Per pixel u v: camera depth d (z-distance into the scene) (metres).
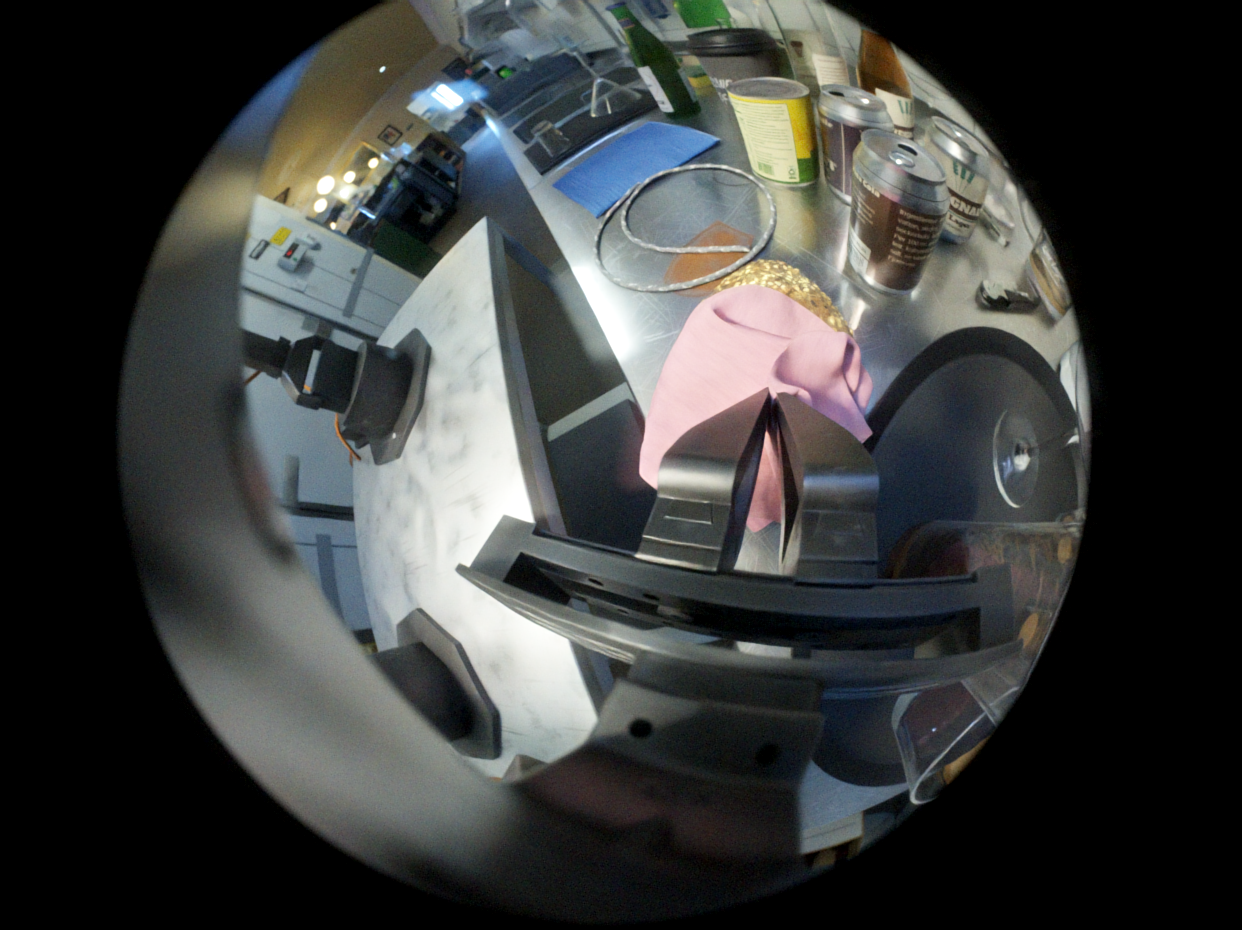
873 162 0.066
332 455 0.898
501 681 0.215
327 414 0.933
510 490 0.244
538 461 0.268
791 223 0.189
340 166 3.067
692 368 0.187
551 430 1.152
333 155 2.617
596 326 0.723
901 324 0.137
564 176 0.355
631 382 0.238
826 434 0.070
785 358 0.121
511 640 0.217
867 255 0.125
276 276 0.751
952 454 0.106
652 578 0.064
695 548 0.065
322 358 0.285
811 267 0.178
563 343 1.510
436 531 0.289
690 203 0.242
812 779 0.088
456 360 0.325
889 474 0.131
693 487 0.072
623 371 0.243
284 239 0.781
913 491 0.120
